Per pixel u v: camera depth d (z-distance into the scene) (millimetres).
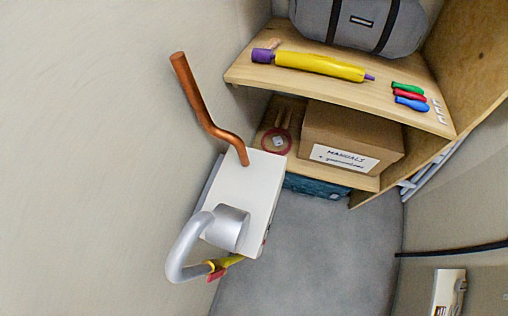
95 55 119
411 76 403
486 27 184
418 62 449
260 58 389
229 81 401
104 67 134
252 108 675
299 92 371
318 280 776
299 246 876
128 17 137
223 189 407
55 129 97
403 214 926
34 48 58
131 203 213
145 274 248
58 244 99
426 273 554
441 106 346
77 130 122
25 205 68
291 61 371
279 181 417
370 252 831
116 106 164
